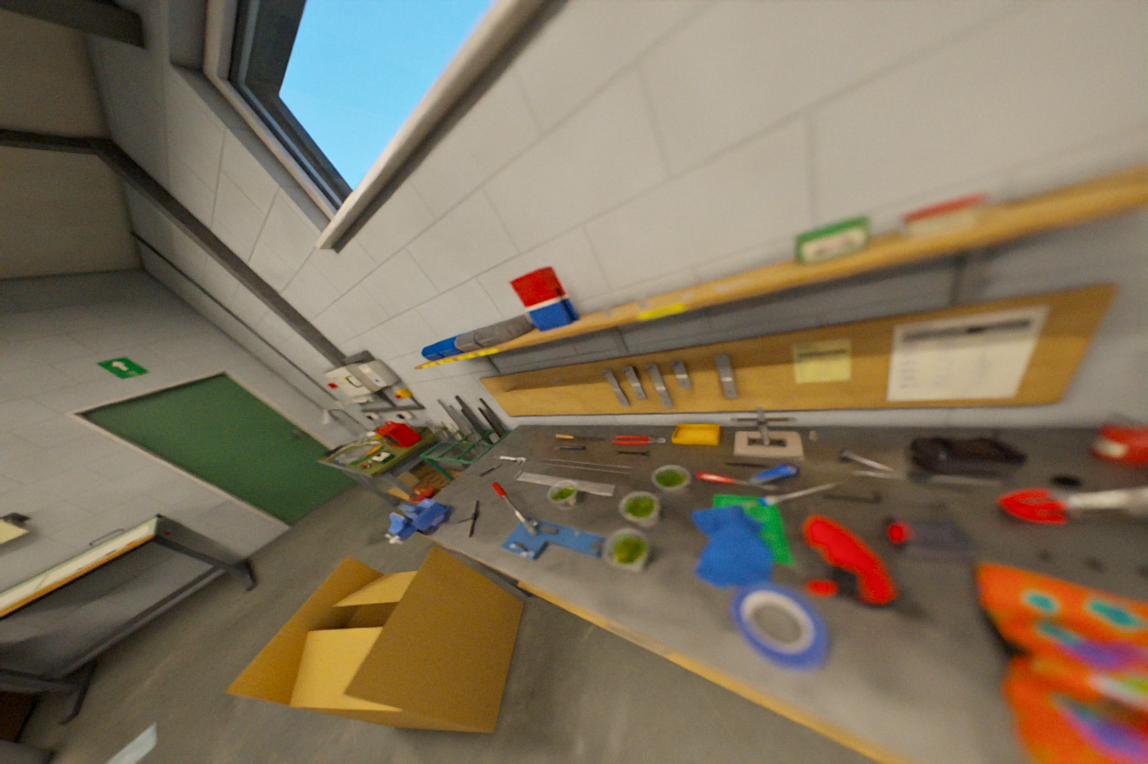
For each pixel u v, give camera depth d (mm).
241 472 2787
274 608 1946
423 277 1097
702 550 616
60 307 2117
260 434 2914
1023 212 355
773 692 400
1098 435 572
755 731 833
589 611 576
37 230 1671
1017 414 627
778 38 429
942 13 368
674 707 928
